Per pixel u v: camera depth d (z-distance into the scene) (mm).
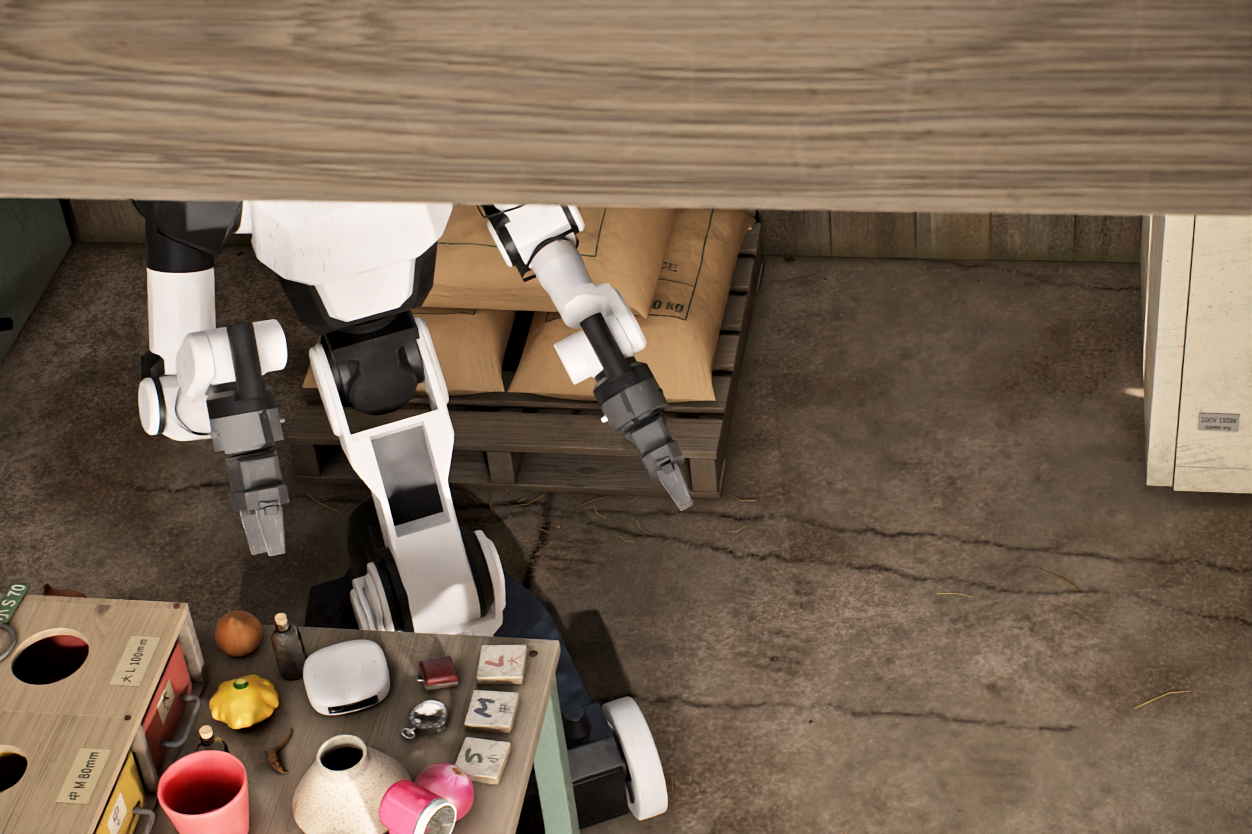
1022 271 4827
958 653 3978
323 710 2917
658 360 4333
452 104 611
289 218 2998
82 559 4394
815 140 599
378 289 3140
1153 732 3794
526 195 626
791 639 4044
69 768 2706
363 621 3722
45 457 4652
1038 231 4806
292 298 3149
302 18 602
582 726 3614
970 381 4557
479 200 630
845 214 4856
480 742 2849
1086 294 4744
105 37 616
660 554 4248
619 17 585
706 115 600
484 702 2902
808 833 3697
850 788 3762
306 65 611
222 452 4609
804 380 4610
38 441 4696
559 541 4303
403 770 2806
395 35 600
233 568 4332
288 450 4594
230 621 3005
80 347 4939
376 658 2958
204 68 617
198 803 2800
